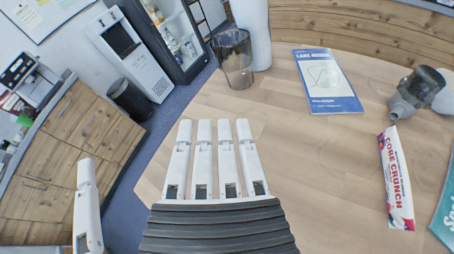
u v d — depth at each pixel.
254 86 0.303
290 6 0.598
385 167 0.139
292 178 0.187
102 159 0.936
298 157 0.200
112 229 0.916
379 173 0.146
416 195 0.108
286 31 0.742
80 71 0.937
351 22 0.494
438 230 0.069
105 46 0.879
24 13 0.371
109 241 0.856
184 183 0.089
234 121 0.268
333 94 0.230
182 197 0.081
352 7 0.435
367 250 0.105
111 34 0.931
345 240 0.122
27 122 0.459
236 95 0.303
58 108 0.577
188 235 0.051
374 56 0.547
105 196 0.999
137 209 0.974
